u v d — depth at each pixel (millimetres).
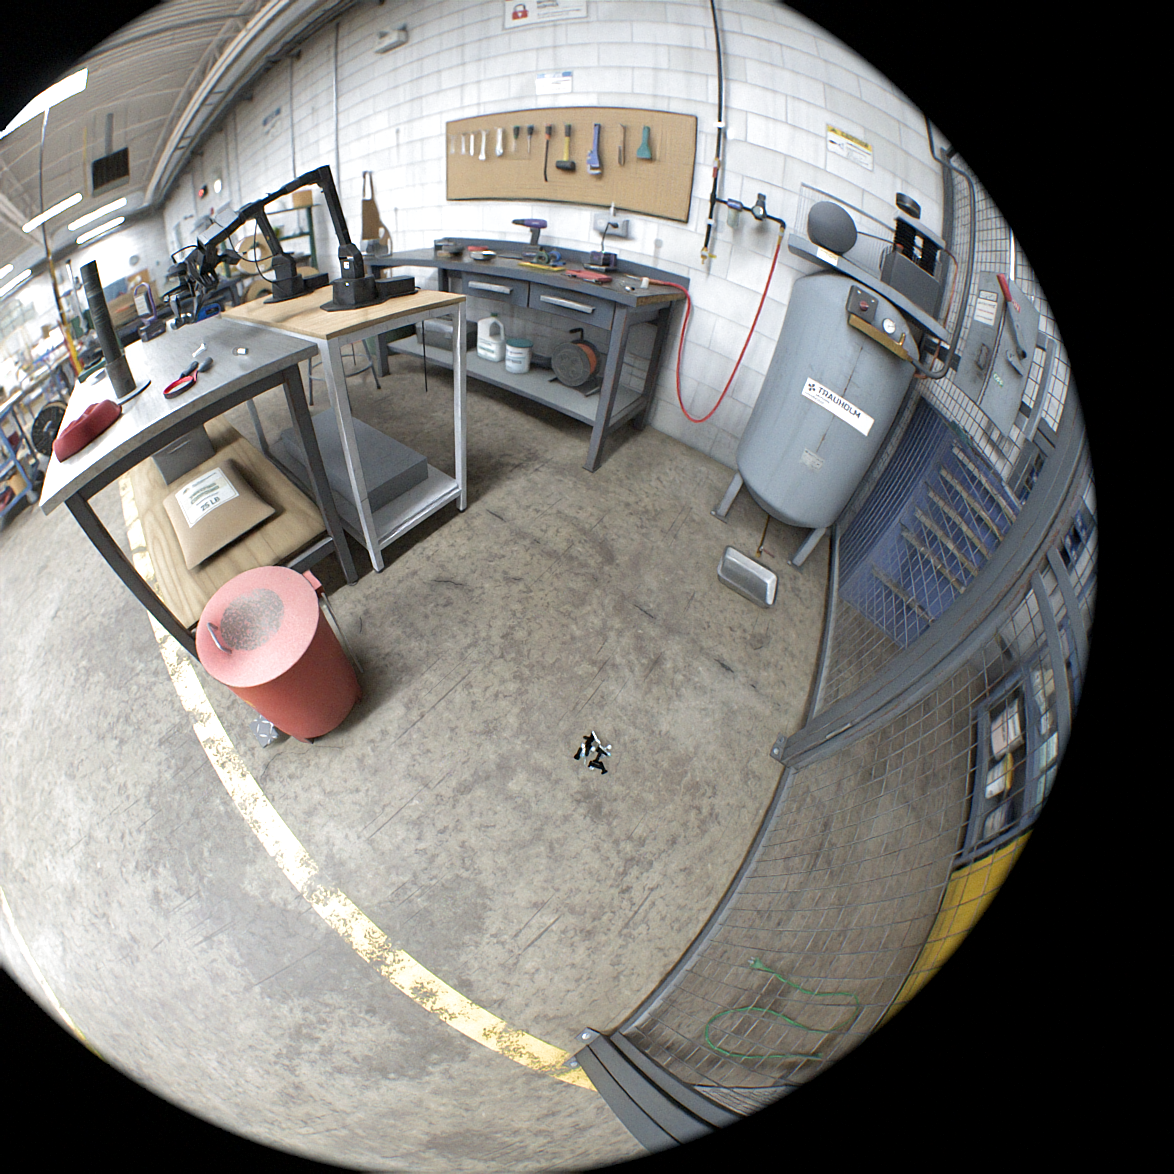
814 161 562
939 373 477
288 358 723
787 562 1451
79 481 473
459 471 1473
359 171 2252
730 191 1002
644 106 898
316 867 746
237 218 585
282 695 729
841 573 1350
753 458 1332
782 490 1228
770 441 1214
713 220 1105
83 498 522
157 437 614
